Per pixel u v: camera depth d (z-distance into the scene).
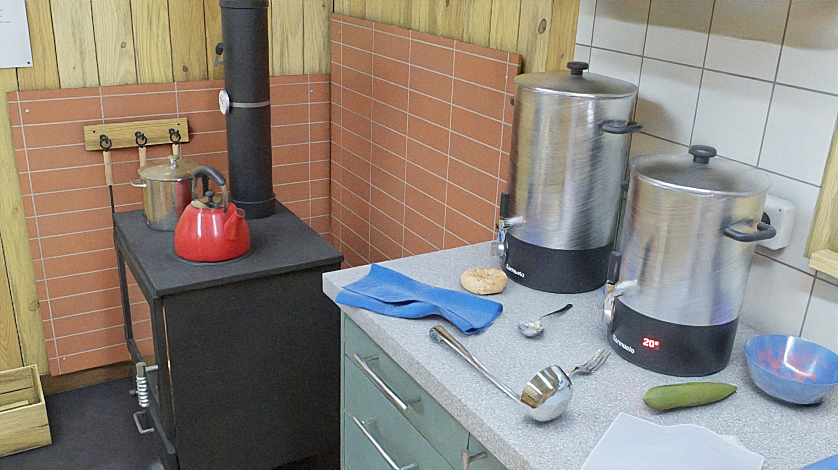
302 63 2.711
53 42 2.273
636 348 1.210
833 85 1.165
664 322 1.167
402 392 1.369
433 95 2.164
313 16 2.673
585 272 1.454
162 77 2.475
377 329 1.326
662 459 0.971
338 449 2.414
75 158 2.396
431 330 1.272
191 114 2.542
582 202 1.395
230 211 1.910
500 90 1.887
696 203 1.089
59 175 2.388
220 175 1.873
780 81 1.243
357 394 1.555
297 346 2.024
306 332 2.024
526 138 1.400
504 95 1.876
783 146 1.257
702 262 1.118
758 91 1.281
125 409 2.564
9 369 2.534
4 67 2.223
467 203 2.098
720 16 1.322
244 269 1.864
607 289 1.173
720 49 1.333
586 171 1.373
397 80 2.332
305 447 2.156
